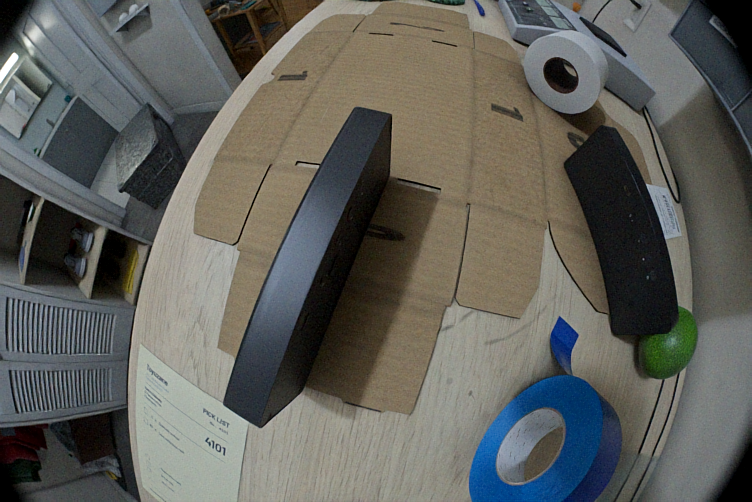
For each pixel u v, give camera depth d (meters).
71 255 0.711
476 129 0.184
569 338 0.141
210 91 1.215
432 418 0.138
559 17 0.179
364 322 0.153
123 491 0.656
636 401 0.114
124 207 1.299
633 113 0.200
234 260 0.171
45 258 0.584
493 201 0.167
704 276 0.107
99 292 0.890
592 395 0.073
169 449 0.131
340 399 0.144
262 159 0.188
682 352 0.068
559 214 0.162
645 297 0.099
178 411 0.142
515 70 0.207
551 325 0.146
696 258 0.128
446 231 0.164
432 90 0.197
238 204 0.178
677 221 0.152
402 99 0.195
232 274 0.168
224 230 0.174
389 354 0.147
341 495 0.124
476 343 0.148
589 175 0.142
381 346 0.149
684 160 0.139
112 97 0.928
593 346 0.137
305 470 0.131
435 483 0.123
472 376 0.143
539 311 0.149
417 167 0.176
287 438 0.138
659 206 0.156
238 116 0.209
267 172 0.184
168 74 0.998
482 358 0.145
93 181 1.475
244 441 0.137
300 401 0.145
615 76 0.176
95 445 0.612
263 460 0.133
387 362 0.146
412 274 0.158
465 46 0.220
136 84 0.933
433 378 0.144
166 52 0.801
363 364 0.146
